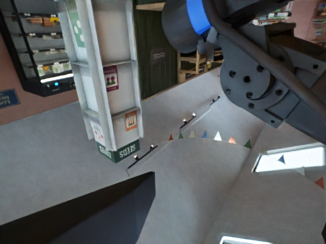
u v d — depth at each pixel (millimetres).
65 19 857
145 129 5057
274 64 137
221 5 163
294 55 143
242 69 162
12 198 2969
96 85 856
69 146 3843
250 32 148
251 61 155
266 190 4524
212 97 7758
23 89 3601
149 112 5515
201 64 3682
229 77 172
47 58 3729
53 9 3629
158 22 2443
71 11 796
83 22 745
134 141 1134
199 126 6222
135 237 54
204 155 5520
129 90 997
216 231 4080
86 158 3859
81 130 4174
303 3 7554
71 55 916
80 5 721
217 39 183
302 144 5628
